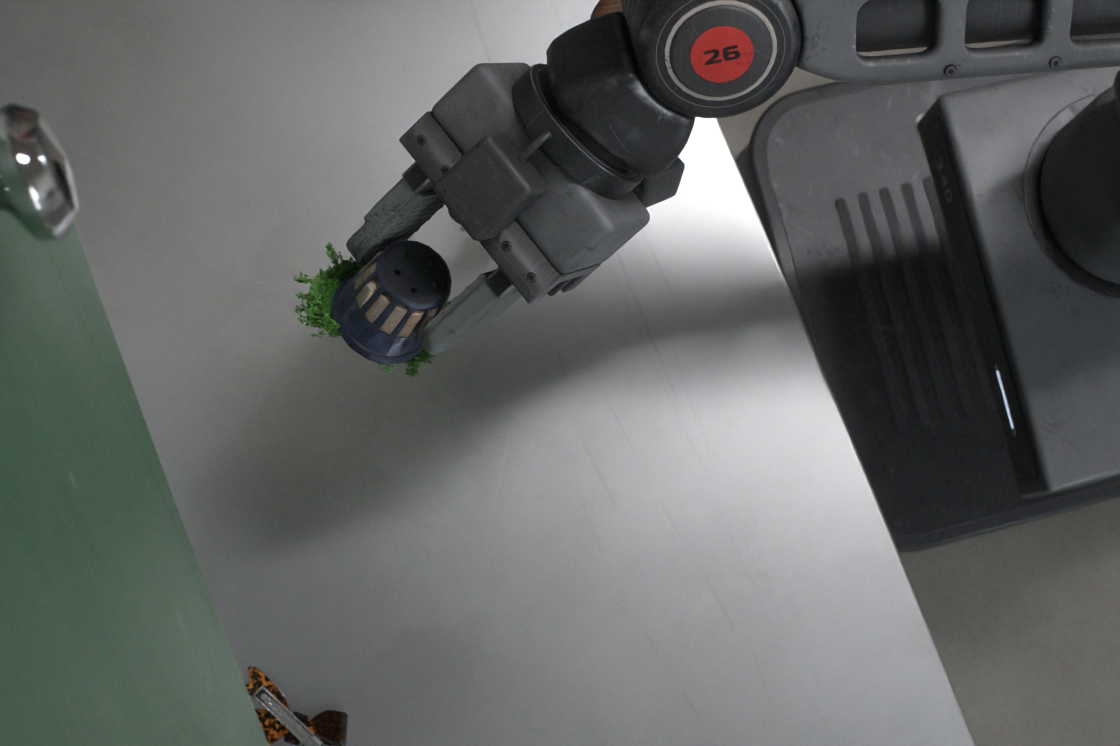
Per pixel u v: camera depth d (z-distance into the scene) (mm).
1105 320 1259
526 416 1043
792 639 1029
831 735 1023
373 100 1066
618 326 1051
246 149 1061
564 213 760
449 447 1040
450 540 1033
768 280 1057
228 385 1042
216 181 1058
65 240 564
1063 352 1255
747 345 1052
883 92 1691
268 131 1062
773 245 1671
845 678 1027
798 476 1042
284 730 1008
